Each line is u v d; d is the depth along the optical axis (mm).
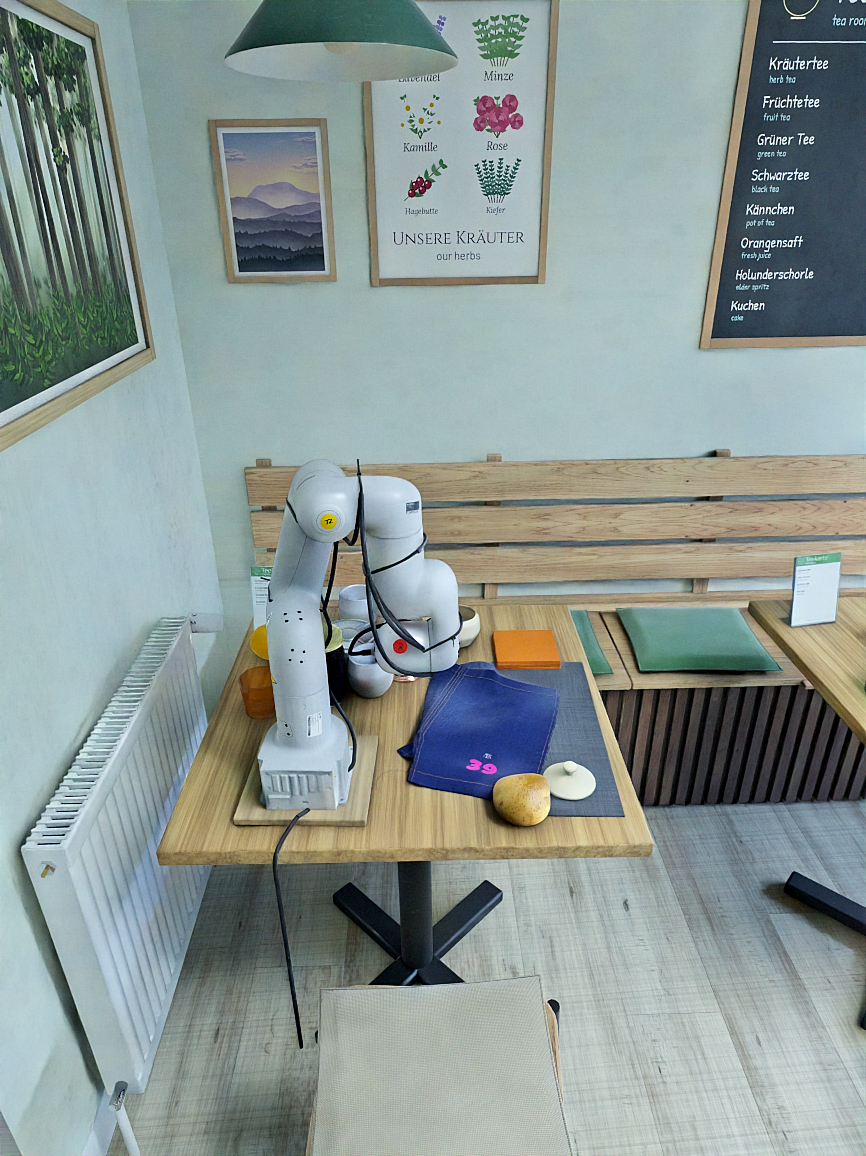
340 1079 1003
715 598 2271
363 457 2078
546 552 2171
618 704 1960
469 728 1252
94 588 1383
